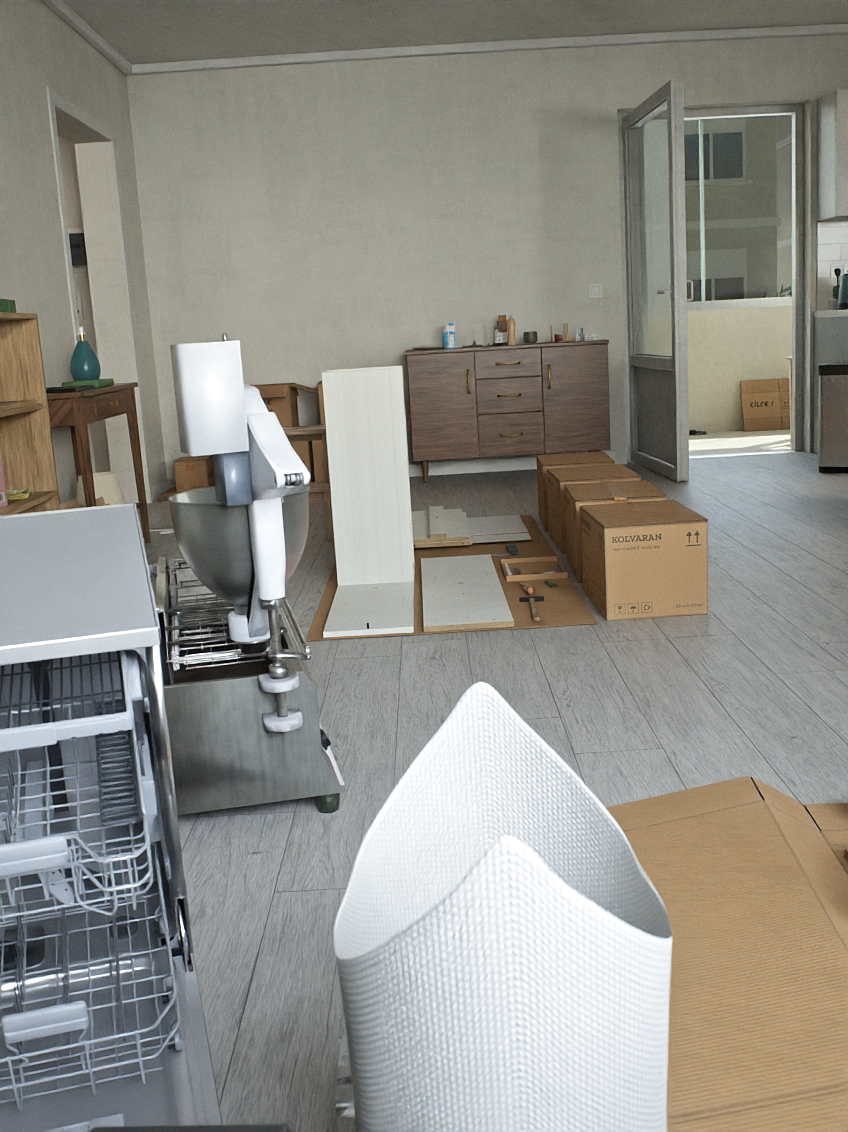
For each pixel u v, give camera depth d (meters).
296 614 3.790
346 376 3.932
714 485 6.099
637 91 6.774
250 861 2.003
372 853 1.019
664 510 3.616
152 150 6.824
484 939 0.742
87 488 4.470
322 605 3.875
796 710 2.593
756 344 8.764
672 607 3.467
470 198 6.898
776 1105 1.249
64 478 5.185
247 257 6.961
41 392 4.106
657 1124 0.842
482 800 1.074
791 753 2.343
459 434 6.780
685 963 1.561
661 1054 0.834
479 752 1.063
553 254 6.971
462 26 6.304
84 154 6.324
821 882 1.703
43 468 4.164
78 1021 1.139
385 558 4.067
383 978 0.783
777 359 8.789
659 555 3.431
